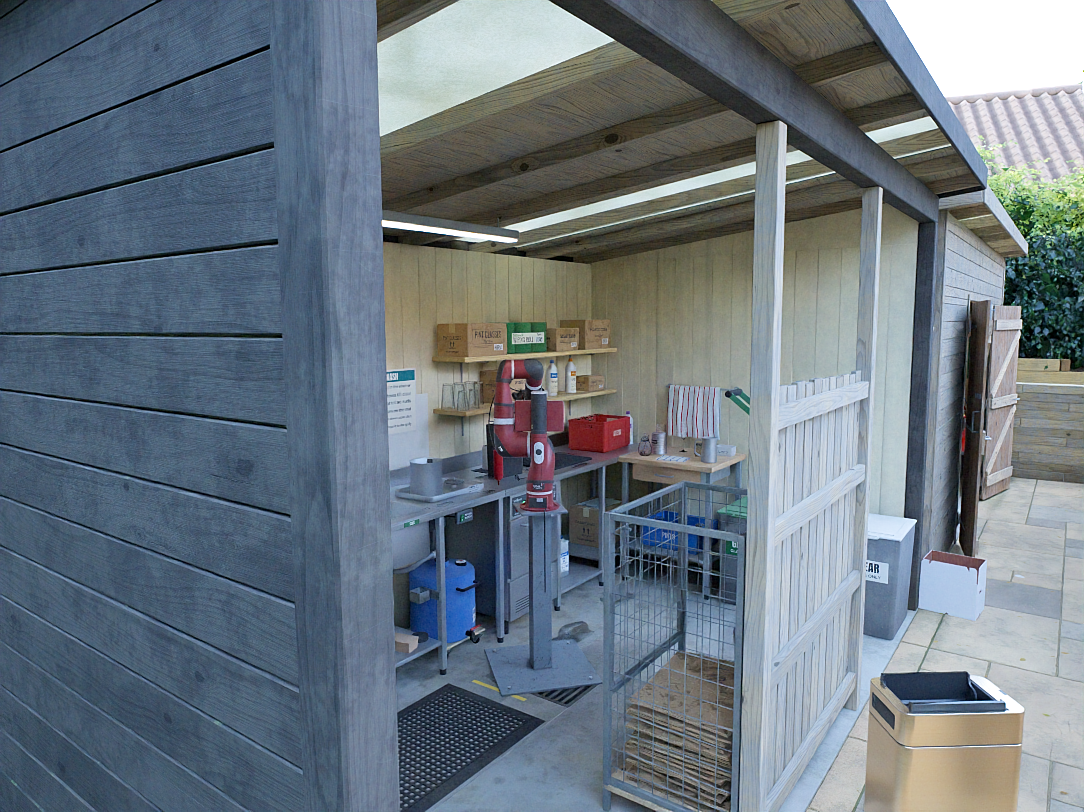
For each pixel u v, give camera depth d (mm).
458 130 2448
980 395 5179
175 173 1065
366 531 947
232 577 1074
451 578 4004
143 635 1264
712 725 2562
